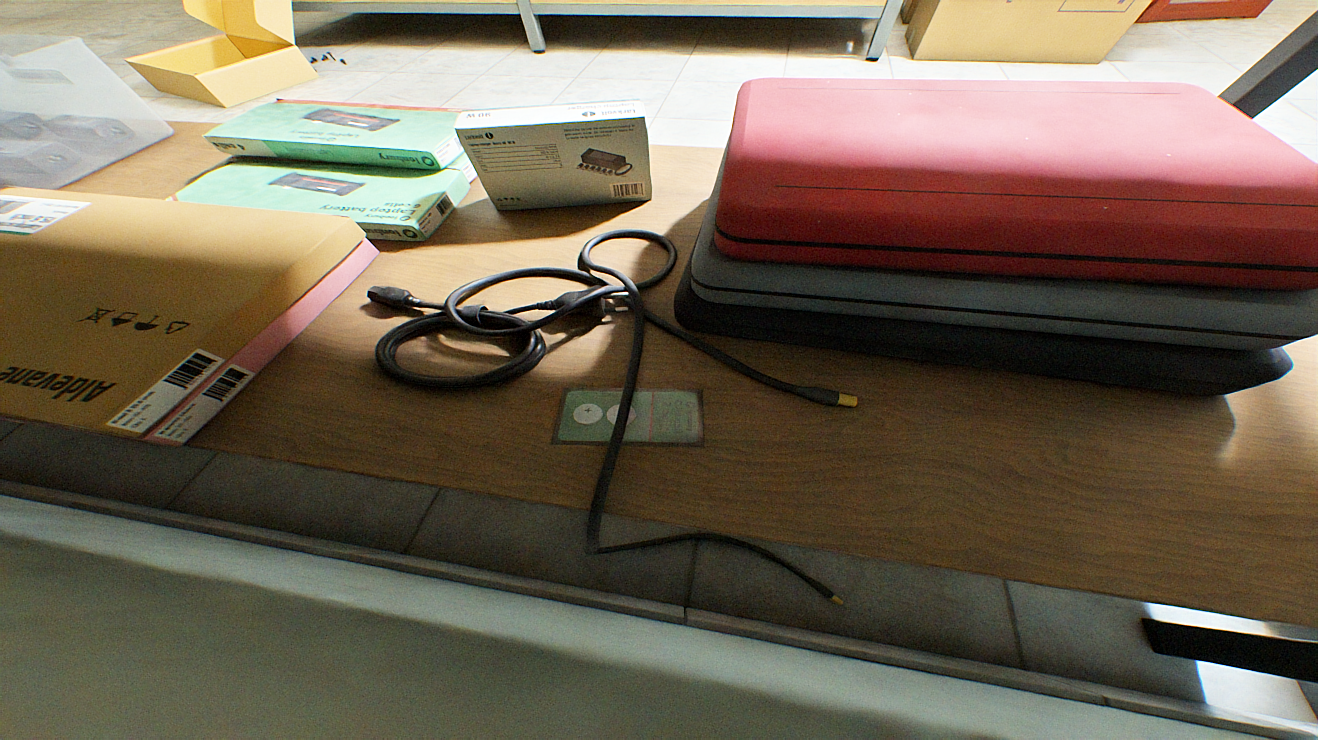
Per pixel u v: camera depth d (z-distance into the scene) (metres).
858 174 0.251
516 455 0.284
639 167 0.427
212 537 0.386
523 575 0.442
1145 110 0.290
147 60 1.282
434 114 0.504
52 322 0.303
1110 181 0.238
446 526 0.475
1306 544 0.237
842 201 0.234
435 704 0.123
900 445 0.280
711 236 0.287
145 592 0.183
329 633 0.170
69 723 0.085
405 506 0.491
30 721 0.084
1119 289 0.245
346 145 0.462
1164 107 0.292
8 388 0.268
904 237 0.230
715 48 1.417
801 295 0.277
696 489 0.266
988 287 0.251
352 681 0.128
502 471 0.278
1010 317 0.266
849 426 0.290
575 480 0.272
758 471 0.272
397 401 0.314
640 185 0.448
